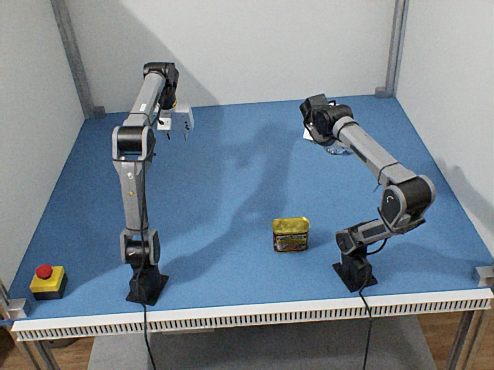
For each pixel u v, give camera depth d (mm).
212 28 1880
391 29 1910
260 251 1381
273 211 1513
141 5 1818
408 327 1904
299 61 1975
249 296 1256
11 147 1390
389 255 1340
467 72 1383
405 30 1871
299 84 2036
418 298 1224
